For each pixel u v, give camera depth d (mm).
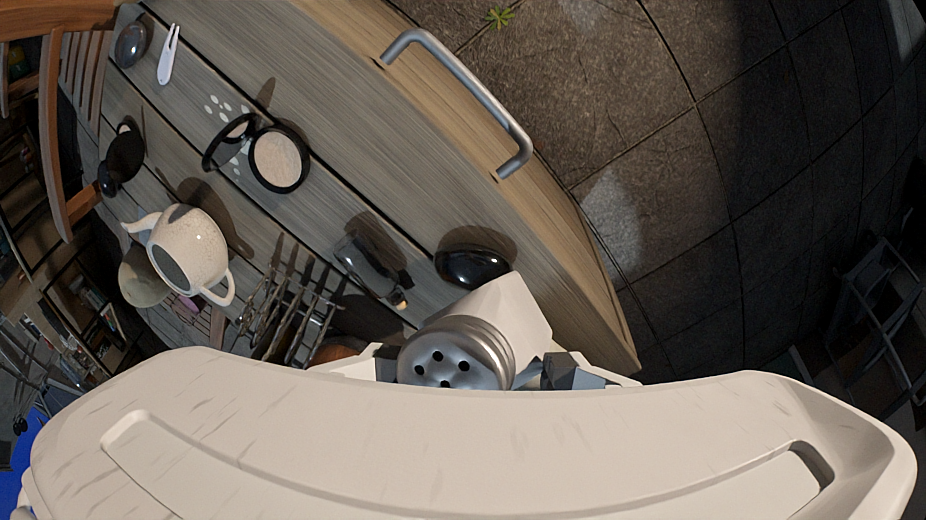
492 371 87
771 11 278
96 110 299
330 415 53
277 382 62
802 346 1047
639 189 752
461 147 239
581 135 688
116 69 163
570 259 365
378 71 200
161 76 182
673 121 606
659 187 735
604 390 65
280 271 343
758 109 491
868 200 424
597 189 778
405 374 99
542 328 151
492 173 288
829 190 521
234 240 334
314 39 181
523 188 362
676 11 413
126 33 119
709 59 463
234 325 1538
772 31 319
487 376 88
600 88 600
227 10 153
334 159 253
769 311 965
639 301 1029
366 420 52
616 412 54
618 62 546
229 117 226
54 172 165
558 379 99
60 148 720
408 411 57
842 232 586
